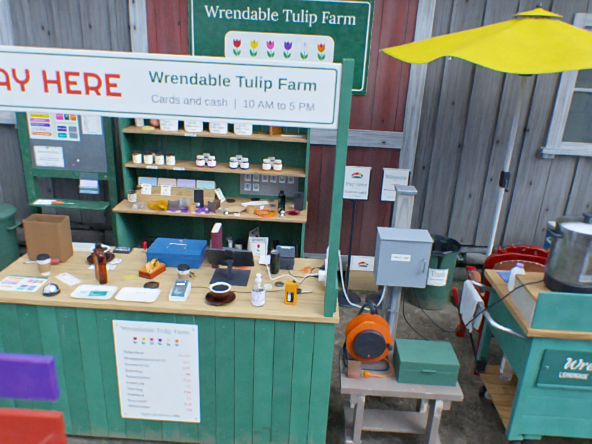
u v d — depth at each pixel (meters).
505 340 2.728
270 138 3.857
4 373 0.929
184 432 2.663
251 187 4.251
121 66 2.005
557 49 2.979
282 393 2.549
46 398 0.946
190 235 4.429
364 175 3.950
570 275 2.305
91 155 4.197
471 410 3.104
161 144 4.151
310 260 2.955
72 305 2.391
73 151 4.190
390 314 2.920
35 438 0.982
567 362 2.425
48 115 4.092
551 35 3.156
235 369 2.508
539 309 2.321
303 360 2.474
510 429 2.589
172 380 2.541
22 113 4.074
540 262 3.066
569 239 2.274
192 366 2.507
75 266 2.732
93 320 2.439
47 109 2.077
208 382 2.543
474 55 2.952
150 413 2.621
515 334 2.443
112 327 2.449
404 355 2.546
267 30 4.028
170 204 3.869
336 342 3.727
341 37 4.025
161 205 3.916
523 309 2.460
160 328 2.435
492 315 2.936
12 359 0.919
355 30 4.003
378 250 2.691
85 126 4.112
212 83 2.015
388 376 2.595
